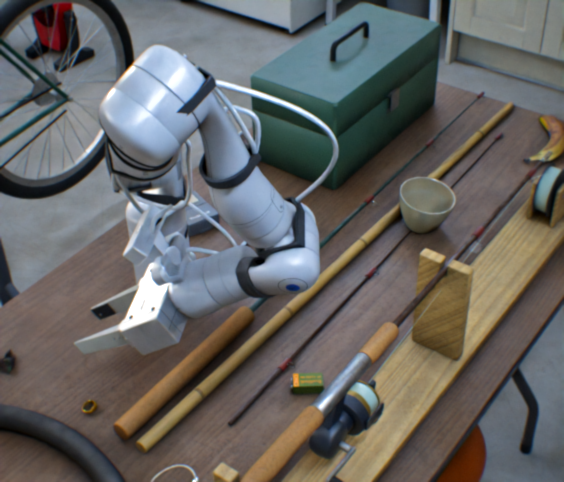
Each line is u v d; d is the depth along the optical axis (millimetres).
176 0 4272
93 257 1662
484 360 1444
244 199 1067
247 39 3950
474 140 1908
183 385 1399
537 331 1491
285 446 1087
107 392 1409
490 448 2236
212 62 3796
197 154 3267
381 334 1228
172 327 1248
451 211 1745
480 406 1372
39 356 1472
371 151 1871
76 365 1455
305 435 1107
